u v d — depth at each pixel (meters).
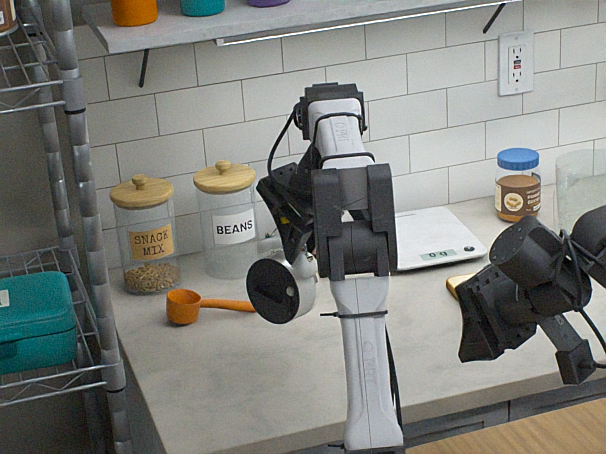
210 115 2.172
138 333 2.001
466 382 1.802
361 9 1.932
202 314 2.045
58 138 2.116
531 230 1.437
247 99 2.181
